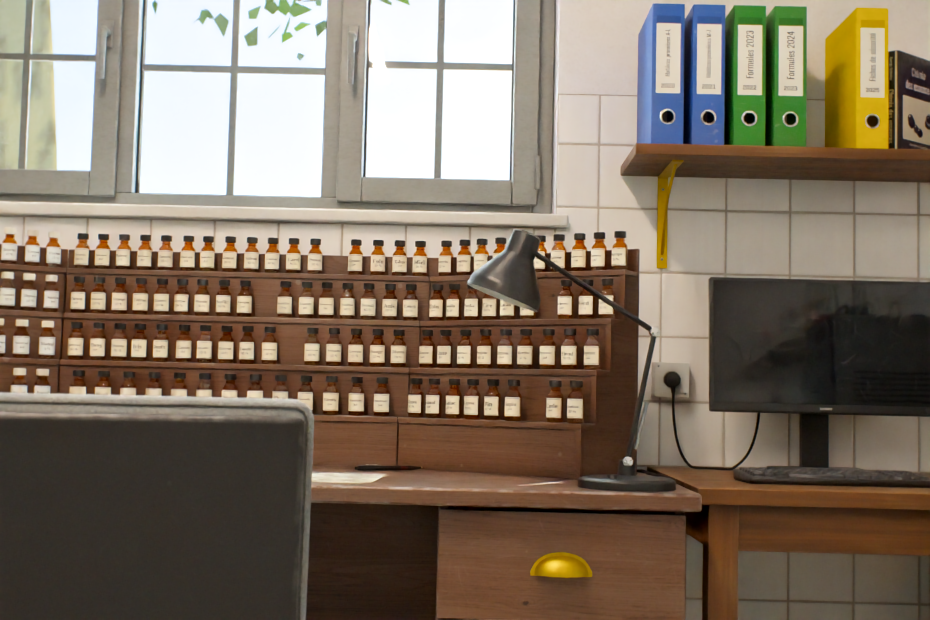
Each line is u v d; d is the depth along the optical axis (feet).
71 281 9.193
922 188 9.507
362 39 9.957
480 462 8.122
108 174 9.894
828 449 9.020
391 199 9.866
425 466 8.352
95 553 4.549
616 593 6.811
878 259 9.471
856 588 9.300
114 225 9.525
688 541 9.333
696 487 7.298
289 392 8.720
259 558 4.700
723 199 9.509
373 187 9.873
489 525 6.841
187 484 4.625
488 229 9.506
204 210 9.445
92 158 9.904
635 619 6.801
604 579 6.817
